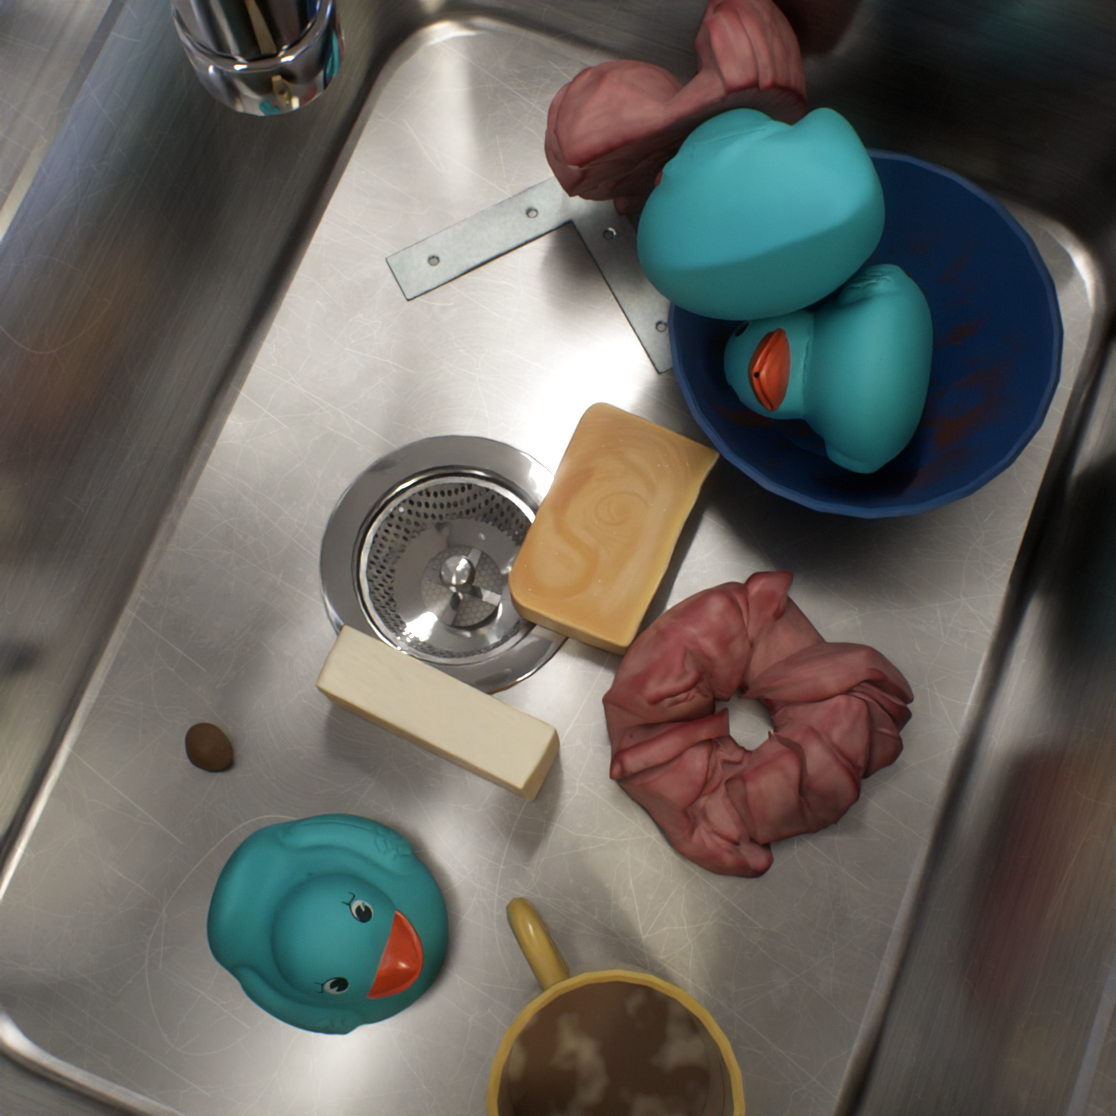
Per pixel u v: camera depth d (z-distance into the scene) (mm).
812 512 603
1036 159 605
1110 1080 369
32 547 510
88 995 561
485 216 633
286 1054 555
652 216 510
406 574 638
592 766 580
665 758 548
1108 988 376
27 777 568
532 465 608
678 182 499
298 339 623
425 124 646
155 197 506
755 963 562
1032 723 517
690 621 543
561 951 563
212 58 226
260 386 618
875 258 606
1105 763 437
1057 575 555
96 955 564
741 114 530
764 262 506
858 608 594
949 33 558
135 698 587
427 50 655
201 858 572
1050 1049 396
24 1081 535
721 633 543
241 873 517
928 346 544
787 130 493
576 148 541
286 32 222
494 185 639
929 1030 497
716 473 608
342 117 635
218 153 539
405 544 638
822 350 537
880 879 569
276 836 537
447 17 655
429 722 528
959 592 595
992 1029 442
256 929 520
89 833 575
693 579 597
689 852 559
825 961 562
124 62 459
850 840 572
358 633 536
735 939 564
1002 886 482
